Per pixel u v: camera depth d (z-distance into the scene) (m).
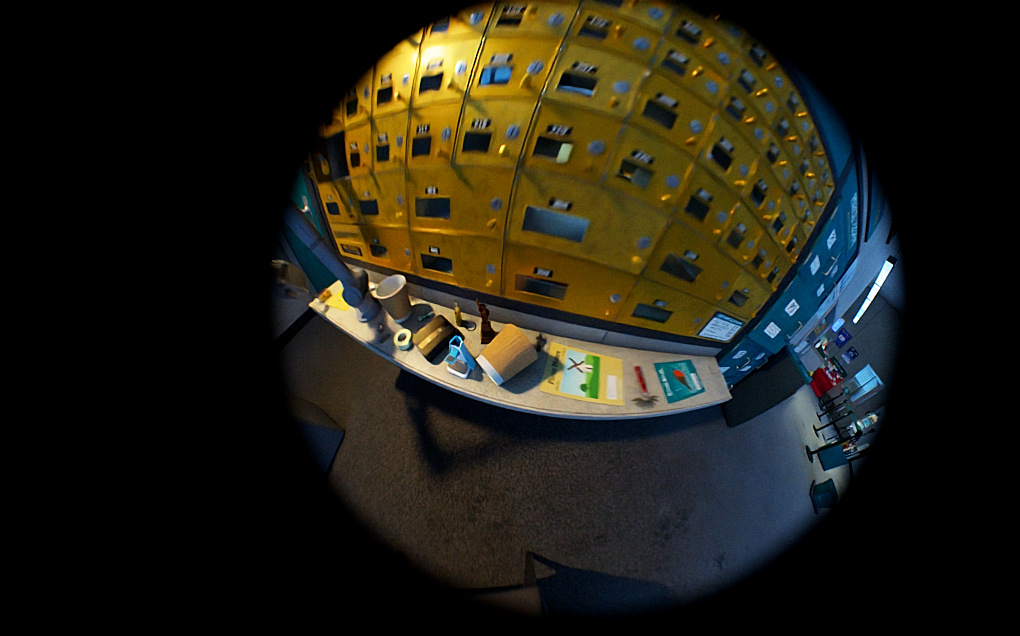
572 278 0.378
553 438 0.789
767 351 0.731
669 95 0.123
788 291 0.382
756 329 0.525
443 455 0.459
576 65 0.094
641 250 0.337
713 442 0.914
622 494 0.579
